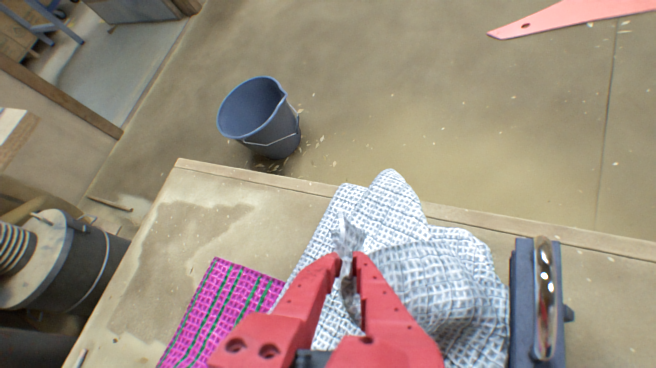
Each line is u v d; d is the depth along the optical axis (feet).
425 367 0.334
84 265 4.245
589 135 3.726
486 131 4.202
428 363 0.338
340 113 5.248
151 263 1.426
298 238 1.206
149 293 1.359
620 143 3.574
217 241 1.342
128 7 9.021
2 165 1.517
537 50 4.420
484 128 4.230
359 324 0.641
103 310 1.413
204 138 6.254
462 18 5.134
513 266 0.735
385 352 0.331
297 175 5.041
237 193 1.412
